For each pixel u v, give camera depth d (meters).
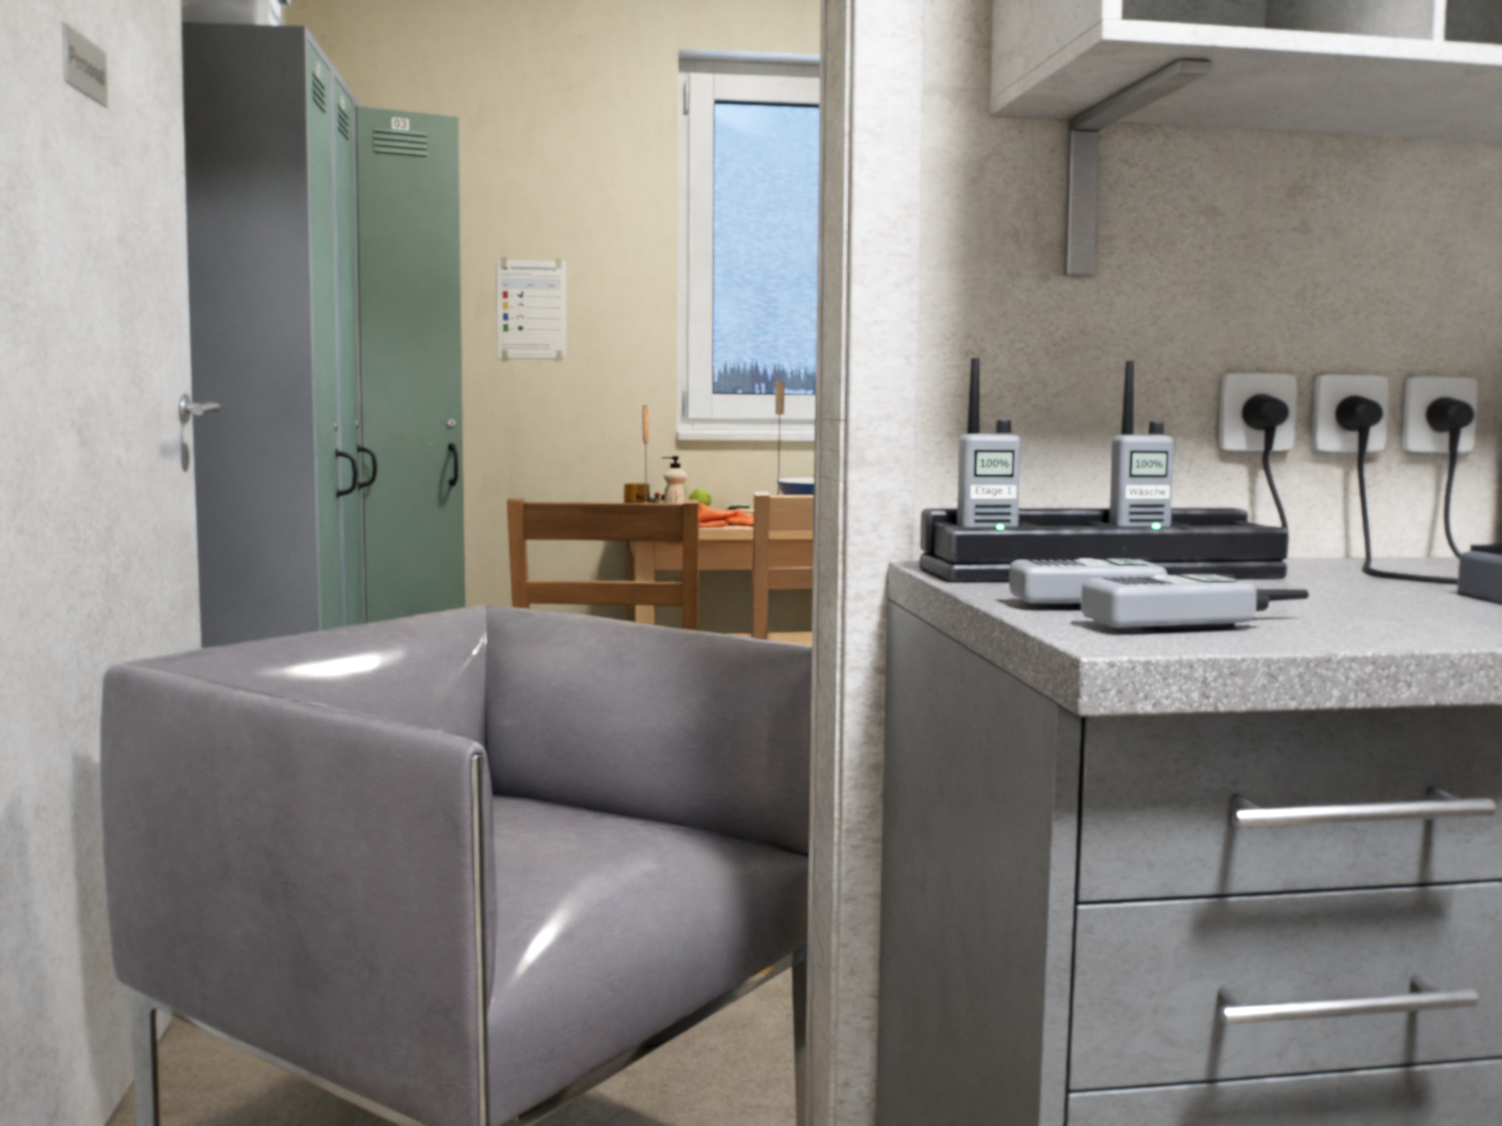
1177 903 0.942
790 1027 2.285
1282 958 0.958
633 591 2.844
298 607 2.722
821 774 1.511
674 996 1.627
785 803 1.870
